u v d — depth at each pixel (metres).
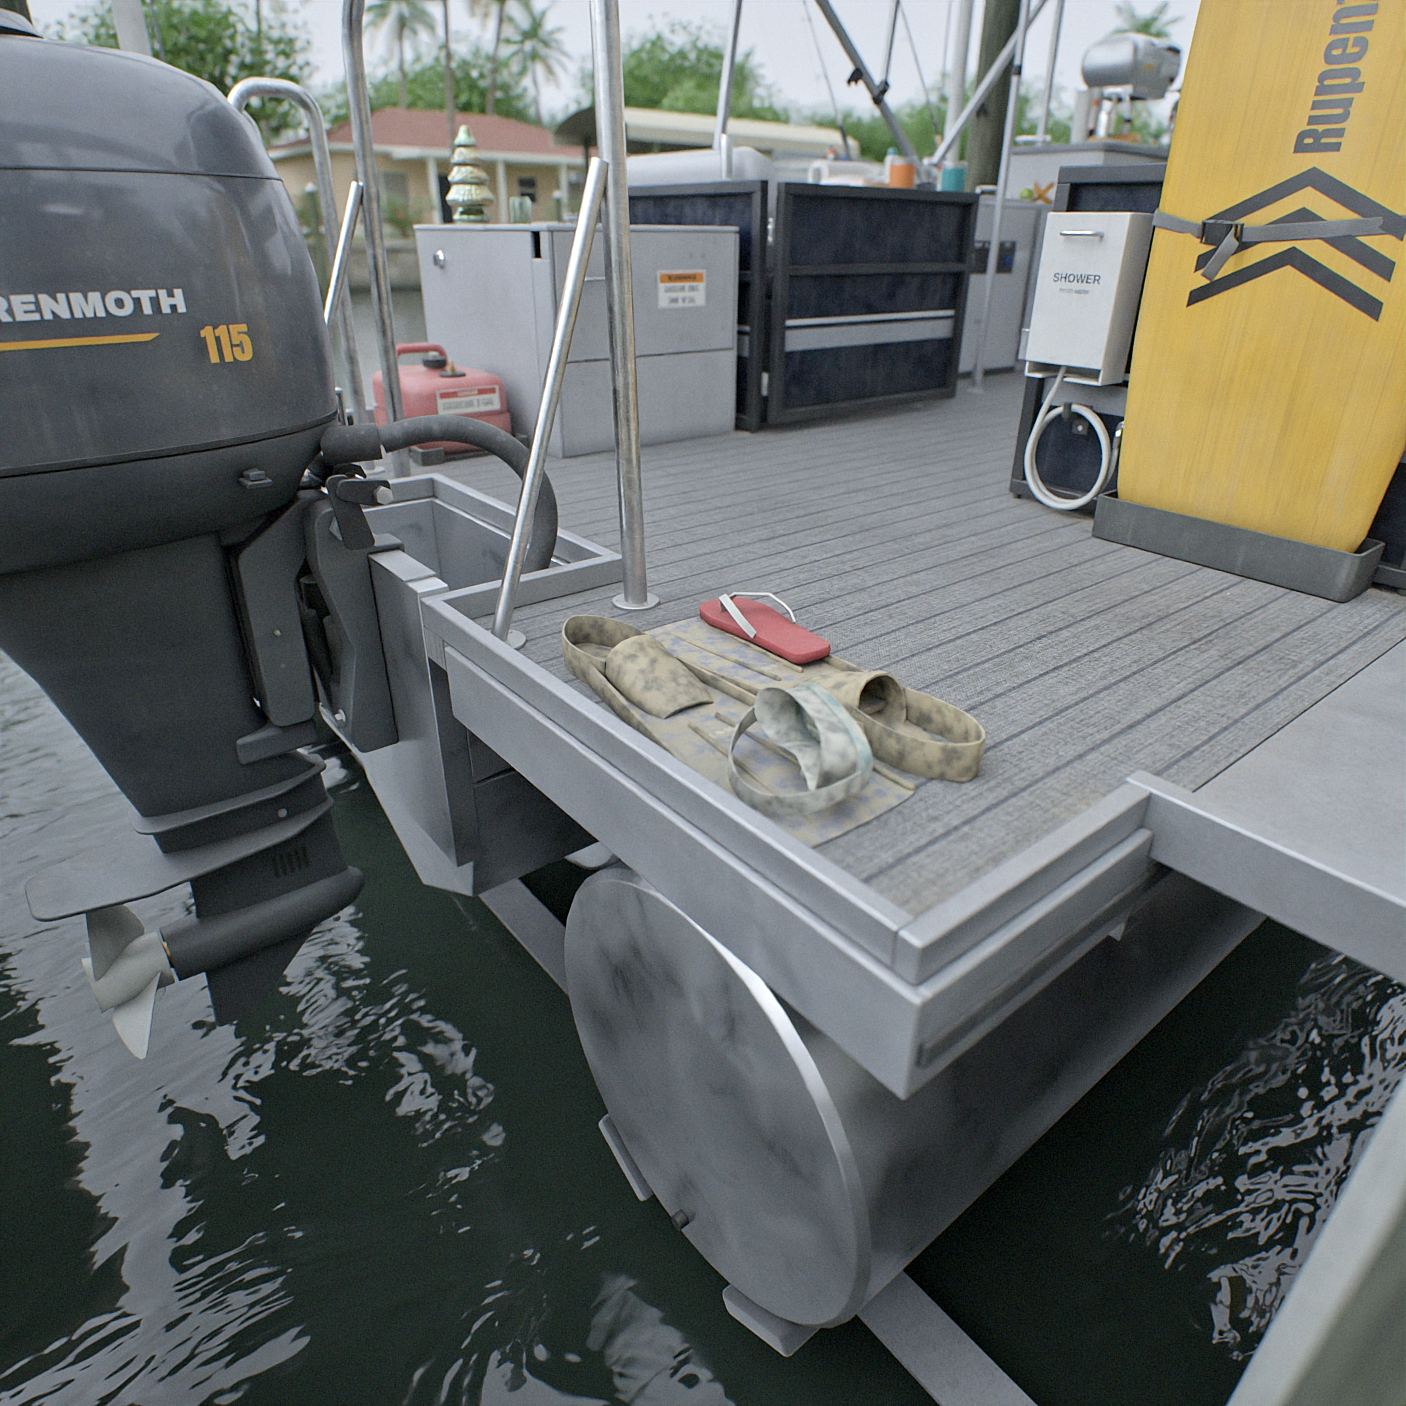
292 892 1.763
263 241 1.213
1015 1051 1.117
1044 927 0.819
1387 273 1.344
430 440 1.437
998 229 3.214
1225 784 1.003
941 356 3.071
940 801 0.969
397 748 1.673
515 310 2.356
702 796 0.896
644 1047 1.259
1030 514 1.963
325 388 1.368
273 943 1.767
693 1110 1.189
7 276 1.008
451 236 2.511
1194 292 1.559
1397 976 0.776
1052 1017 1.163
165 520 1.233
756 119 41.495
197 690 1.471
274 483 1.342
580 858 2.097
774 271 2.505
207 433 1.202
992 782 1.003
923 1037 0.739
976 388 3.459
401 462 2.075
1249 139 1.435
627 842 1.024
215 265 1.154
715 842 0.896
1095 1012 1.221
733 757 1.021
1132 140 3.927
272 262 1.228
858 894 0.762
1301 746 1.080
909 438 2.672
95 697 1.400
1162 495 1.708
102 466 1.133
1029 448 1.946
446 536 2.027
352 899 1.843
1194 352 1.588
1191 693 1.203
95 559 1.260
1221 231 1.492
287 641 1.524
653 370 2.468
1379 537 1.562
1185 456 1.650
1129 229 1.636
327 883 1.801
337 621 1.526
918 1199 1.021
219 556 1.408
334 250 2.008
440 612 1.312
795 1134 1.012
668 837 0.947
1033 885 0.803
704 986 1.080
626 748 0.988
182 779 1.538
